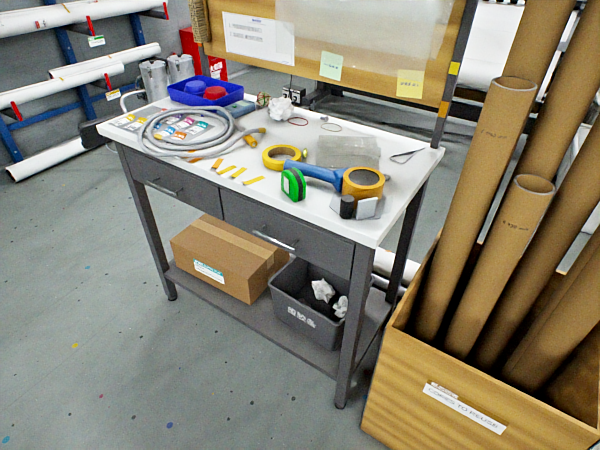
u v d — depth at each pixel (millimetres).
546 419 822
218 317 1718
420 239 2153
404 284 1740
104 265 1963
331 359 1345
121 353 1572
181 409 1397
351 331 1091
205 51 1430
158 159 1174
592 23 718
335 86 3479
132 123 1228
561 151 868
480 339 1319
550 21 744
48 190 2486
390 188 957
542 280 1053
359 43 912
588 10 721
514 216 886
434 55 908
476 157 859
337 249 935
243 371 1516
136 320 1700
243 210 1068
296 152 1047
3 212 2298
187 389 1456
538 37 766
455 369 899
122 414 1380
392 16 838
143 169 1260
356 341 1131
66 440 1310
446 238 1023
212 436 1326
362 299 989
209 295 1564
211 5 1302
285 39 1019
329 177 931
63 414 1378
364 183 881
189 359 1554
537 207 851
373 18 863
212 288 1594
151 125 1177
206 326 1680
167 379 1486
